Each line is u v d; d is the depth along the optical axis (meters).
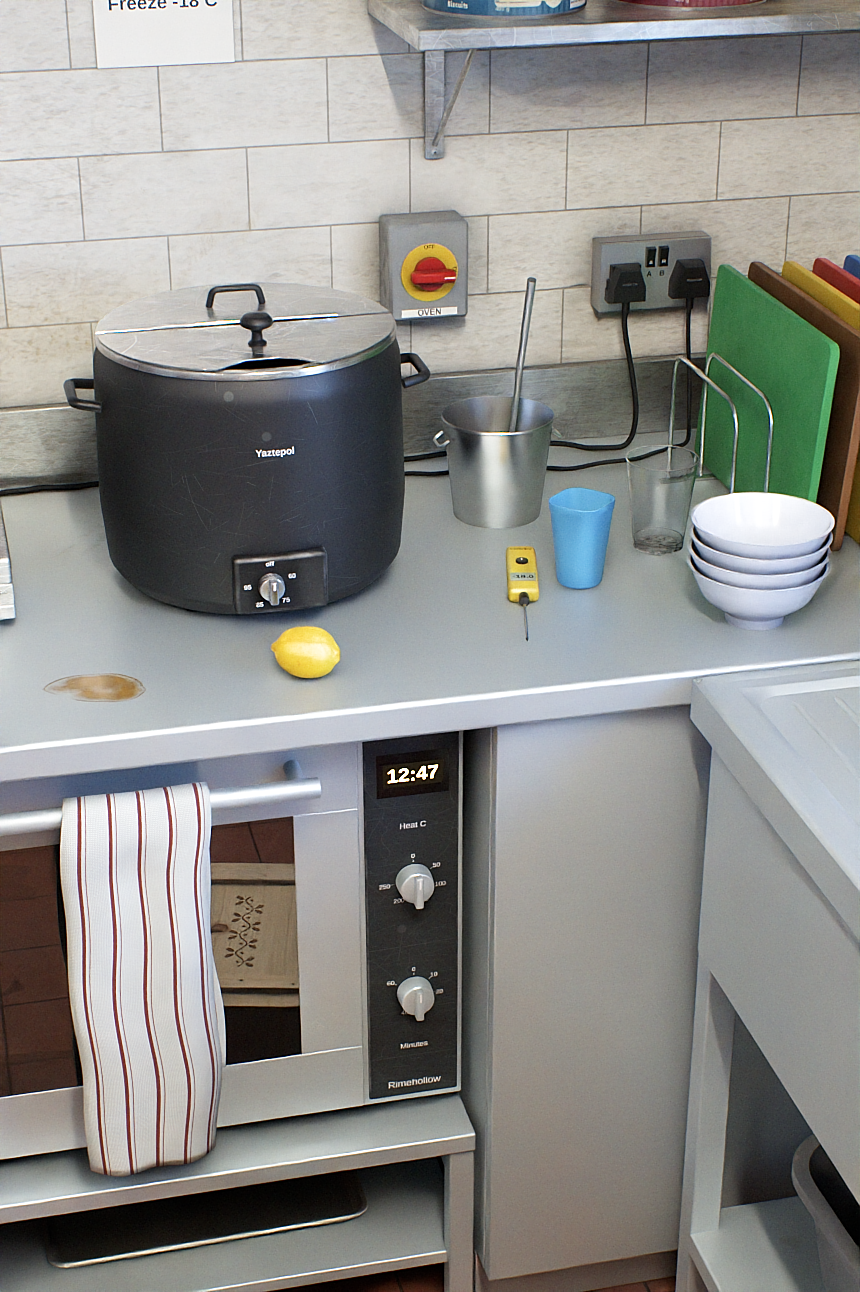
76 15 2.413
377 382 2.215
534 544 2.466
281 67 2.492
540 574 2.389
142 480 2.216
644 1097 2.444
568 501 2.355
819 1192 2.281
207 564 2.226
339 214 2.588
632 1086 2.432
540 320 2.710
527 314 2.329
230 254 2.579
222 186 2.540
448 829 2.297
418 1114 2.475
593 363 2.745
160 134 2.495
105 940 2.172
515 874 2.260
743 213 2.707
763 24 2.334
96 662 2.193
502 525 2.506
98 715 2.086
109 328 2.258
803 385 2.370
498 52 2.542
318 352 2.180
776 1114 2.503
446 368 2.711
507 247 2.656
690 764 2.248
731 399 2.398
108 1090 2.257
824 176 2.710
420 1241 2.556
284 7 2.462
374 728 2.110
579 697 2.149
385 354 2.231
